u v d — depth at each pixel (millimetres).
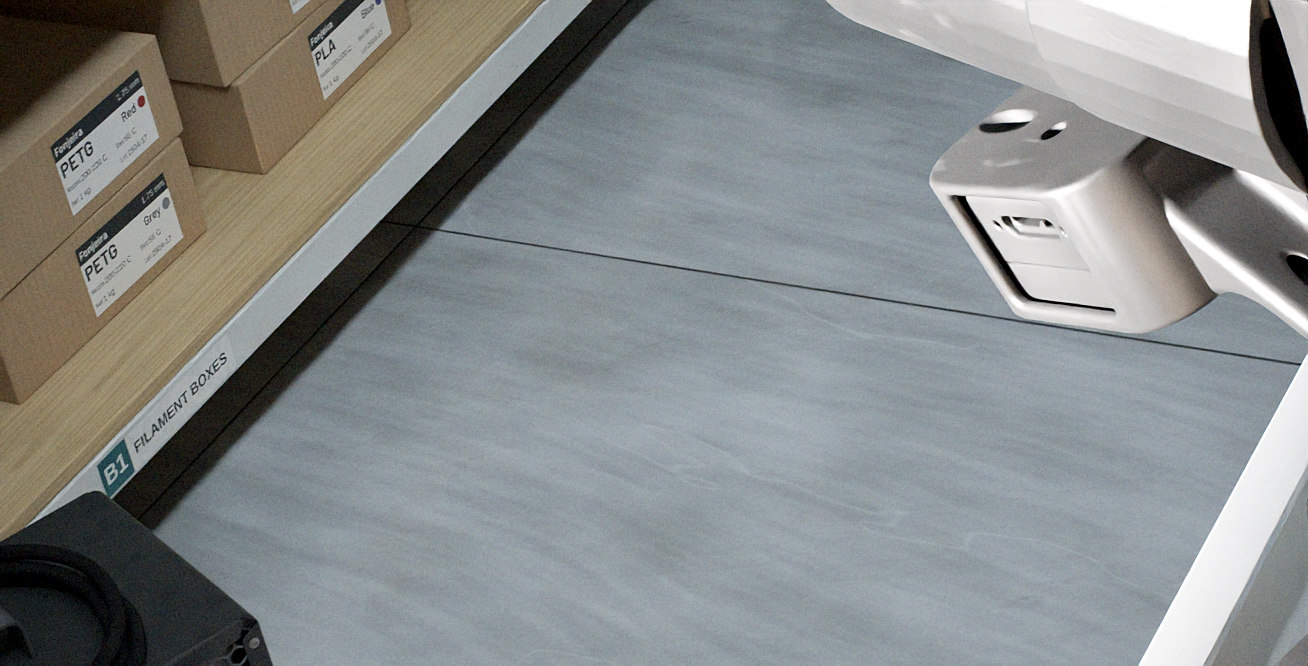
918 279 2160
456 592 1952
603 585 1933
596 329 2175
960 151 433
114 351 1999
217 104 2135
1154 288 401
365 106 2217
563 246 2274
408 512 2032
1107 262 401
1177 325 2064
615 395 2104
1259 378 2000
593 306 2201
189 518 2067
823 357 2101
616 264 2242
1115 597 1843
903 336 2106
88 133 1979
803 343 2118
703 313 2170
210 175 2171
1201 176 399
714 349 2130
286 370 2197
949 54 370
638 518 1985
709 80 2444
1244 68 319
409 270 2282
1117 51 333
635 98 2440
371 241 2325
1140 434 1971
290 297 2085
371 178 2155
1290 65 320
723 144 2358
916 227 2217
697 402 2081
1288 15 313
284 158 2174
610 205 2312
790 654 1849
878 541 1925
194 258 2080
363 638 1929
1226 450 1943
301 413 2149
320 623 1949
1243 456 1935
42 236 1954
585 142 2396
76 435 1925
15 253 1932
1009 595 1861
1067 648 1813
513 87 2488
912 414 2029
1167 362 2031
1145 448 1958
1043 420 2000
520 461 2058
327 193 2123
